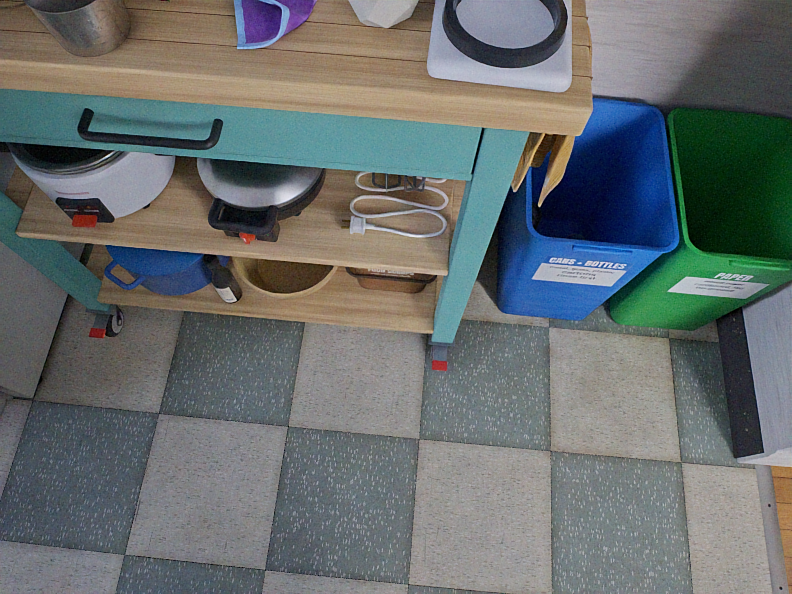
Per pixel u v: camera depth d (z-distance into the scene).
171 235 0.941
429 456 1.273
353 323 1.207
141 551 1.182
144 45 0.529
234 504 1.223
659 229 1.073
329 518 1.217
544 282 1.197
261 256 0.937
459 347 1.375
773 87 1.090
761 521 1.233
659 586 1.179
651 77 1.099
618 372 1.360
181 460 1.256
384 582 1.171
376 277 1.141
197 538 1.195
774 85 1.085
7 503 1.211
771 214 1.178
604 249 1.006
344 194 0.980
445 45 0.500
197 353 1.353
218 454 1.263
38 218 0.948
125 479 1.237
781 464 1.258
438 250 0.942
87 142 0.685
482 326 1.397
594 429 1.305
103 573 1.163
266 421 1.295
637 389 1.344
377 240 0.946
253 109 0.601
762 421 1.208
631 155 1.235
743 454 1.259
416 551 1.196
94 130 0.658
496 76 0.496
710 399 1.339
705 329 1.408
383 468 1.261
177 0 0.554
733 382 1.324
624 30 1.004
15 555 1.171
